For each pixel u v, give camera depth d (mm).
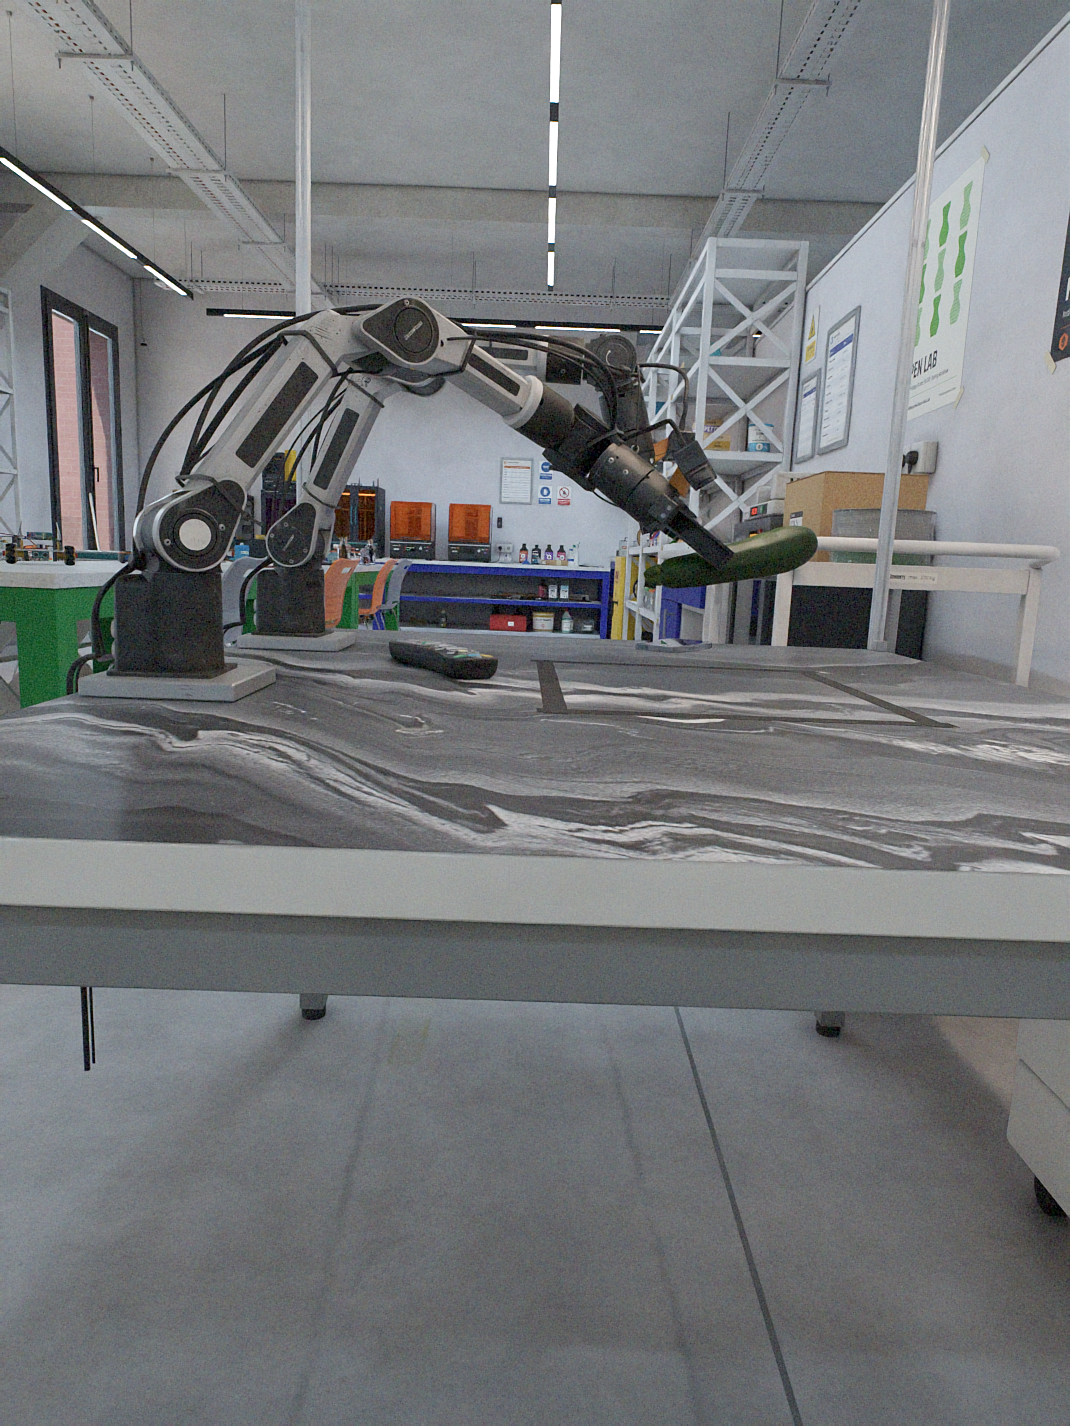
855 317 3141
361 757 578
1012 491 2053
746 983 422
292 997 1711
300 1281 1046
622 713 789
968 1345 996
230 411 9329
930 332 2535
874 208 6558
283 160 6240
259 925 415
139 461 9427
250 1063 1486
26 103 5576
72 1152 1251
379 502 8951
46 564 2964
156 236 7877
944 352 2438
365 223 6757
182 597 782
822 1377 949
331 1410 890
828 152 5792
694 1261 1100
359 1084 1439
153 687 761
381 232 7555
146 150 6170
